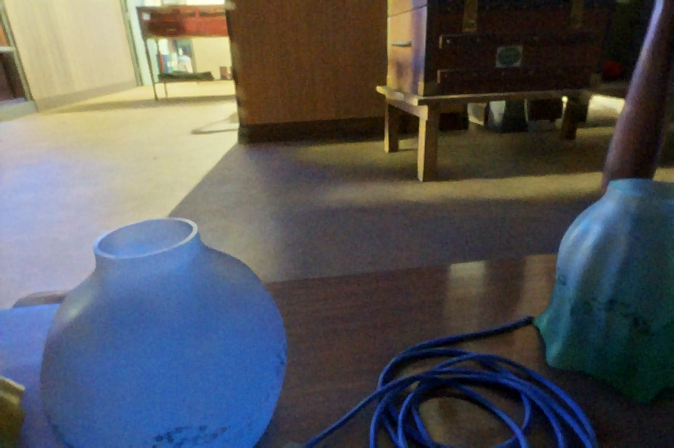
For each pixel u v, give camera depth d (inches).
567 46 52.14
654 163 18.20
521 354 14.50
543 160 64.01
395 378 13.68
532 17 50.19
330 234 41.18
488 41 50.27
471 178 56.72
